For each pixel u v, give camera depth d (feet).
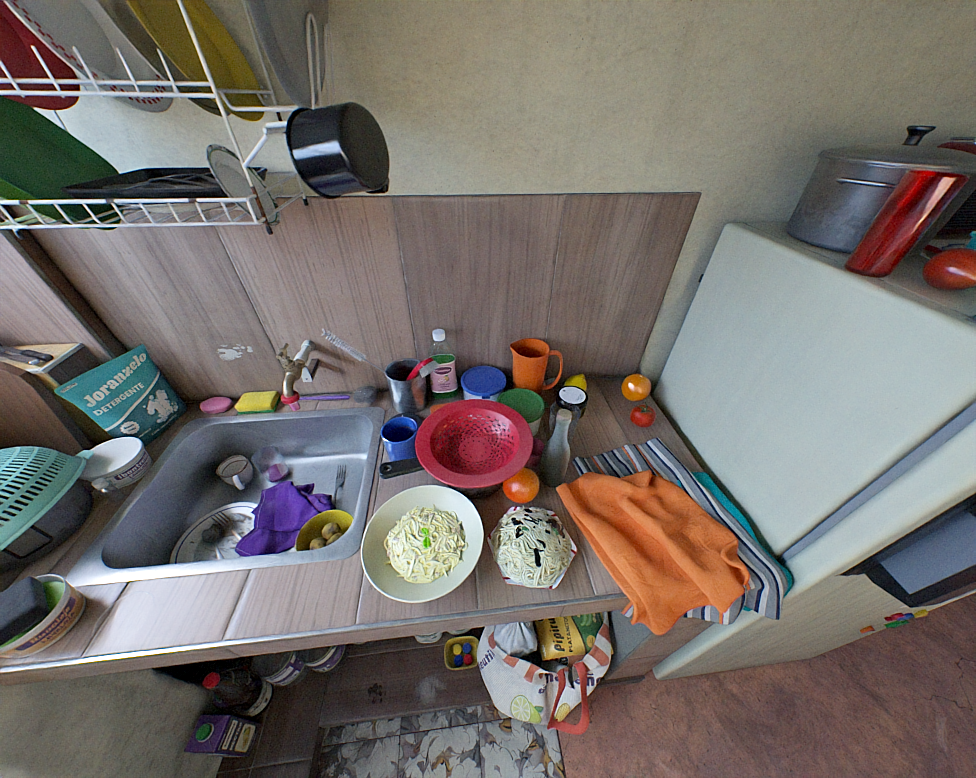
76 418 2.597
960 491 1.394
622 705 3.826
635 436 2.940
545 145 2.238
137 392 2.697
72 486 2.252
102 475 2.355
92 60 1.504
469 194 2.377
